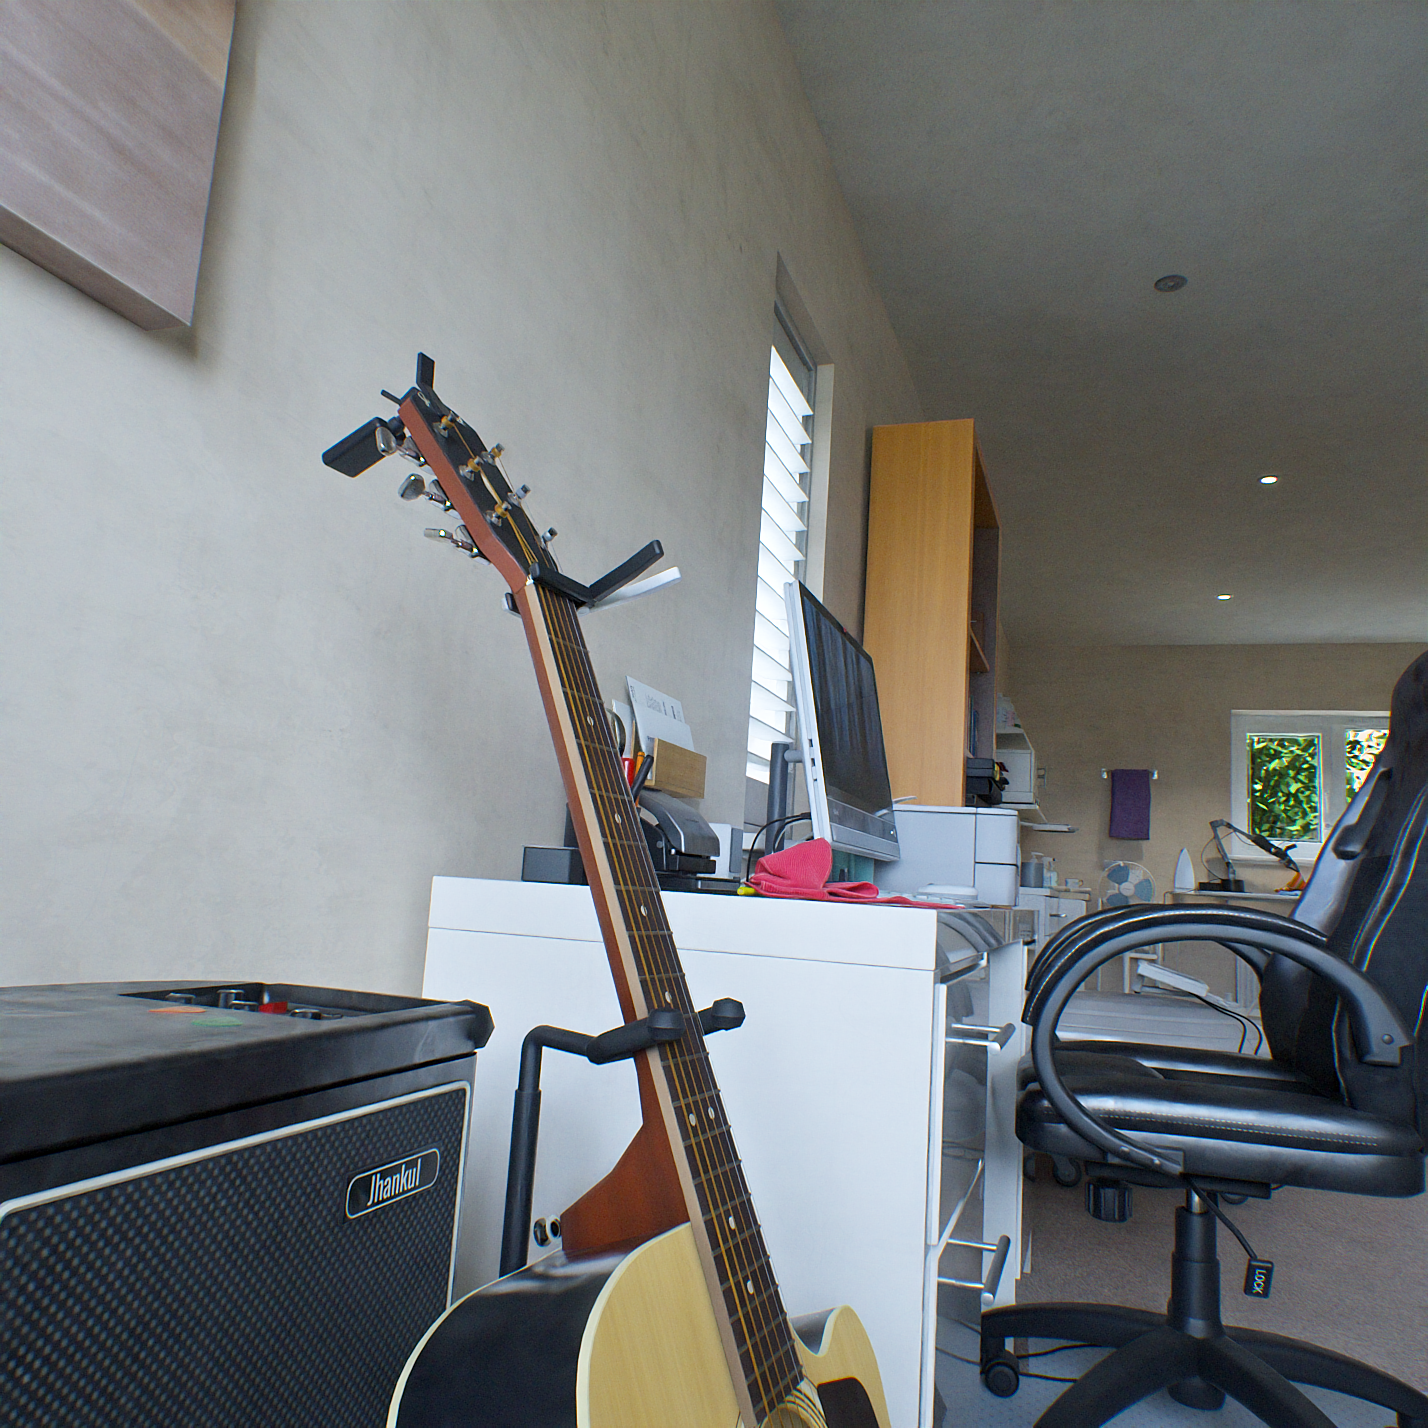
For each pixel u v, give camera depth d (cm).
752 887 114.1
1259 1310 211.0
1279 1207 287.7
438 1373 47.7
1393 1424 165.7
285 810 92.7
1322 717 715.8
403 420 70.7
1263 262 299.3
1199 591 607.2
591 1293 47.4
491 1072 103.8
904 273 315.8
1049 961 138.0
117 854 77.0
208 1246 47.0
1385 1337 201.3
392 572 106.1
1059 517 505.7
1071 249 299.1
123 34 71.9
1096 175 268.2
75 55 68.6
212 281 84.5
